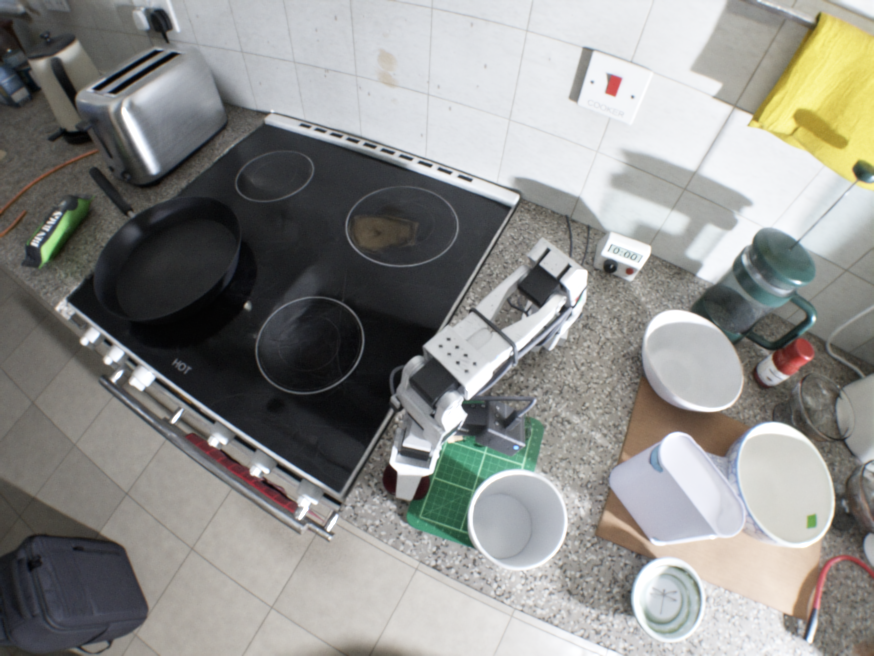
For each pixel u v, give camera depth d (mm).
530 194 742
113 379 676
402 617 1121
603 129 577
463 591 1169
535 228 720
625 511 474
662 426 535
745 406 558
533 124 628
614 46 476
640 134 553
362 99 741
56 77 671
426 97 678
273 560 1183
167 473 1294
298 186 752
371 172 779
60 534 1141
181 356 560
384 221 711
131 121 630
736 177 522
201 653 1015
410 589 1166
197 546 1181
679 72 459
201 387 538
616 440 527
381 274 651
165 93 663
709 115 480
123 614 938
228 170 775
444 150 754
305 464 495
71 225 656
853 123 350
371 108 749
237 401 531
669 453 386
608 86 513
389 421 546
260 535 1220
